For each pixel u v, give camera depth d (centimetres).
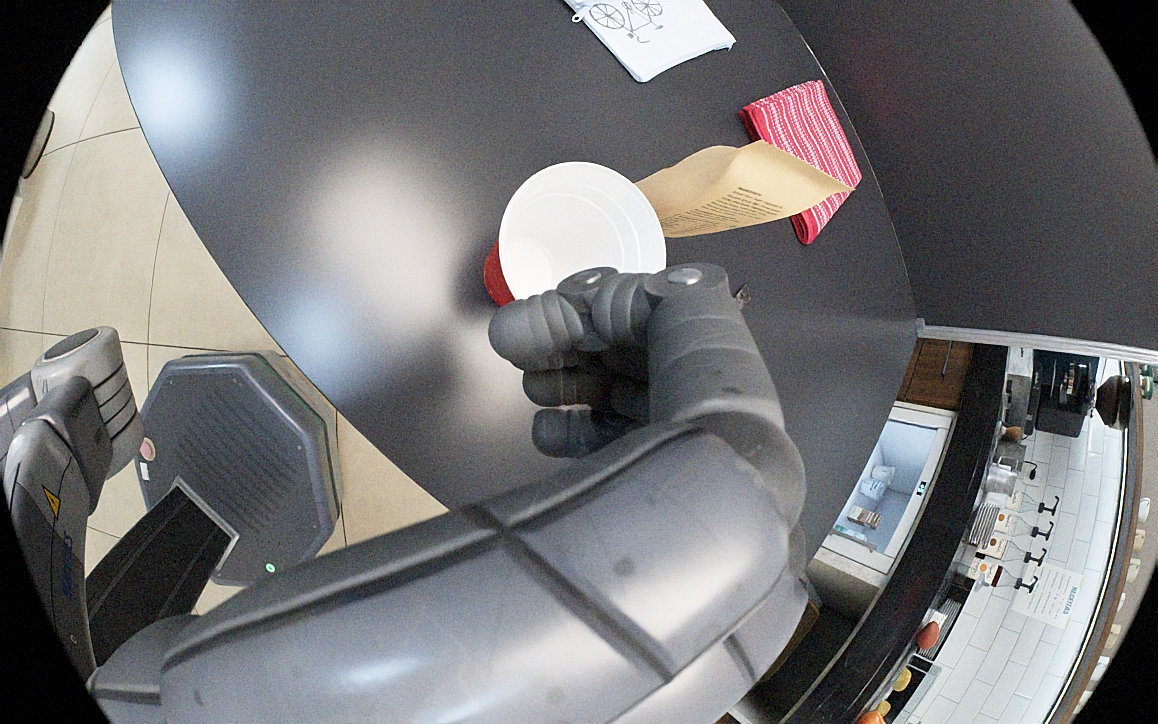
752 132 35.0
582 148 27.6
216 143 15.1
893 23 28.1
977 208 37.9
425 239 23.5
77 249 34.5
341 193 20.4
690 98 31.7
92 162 31.3
